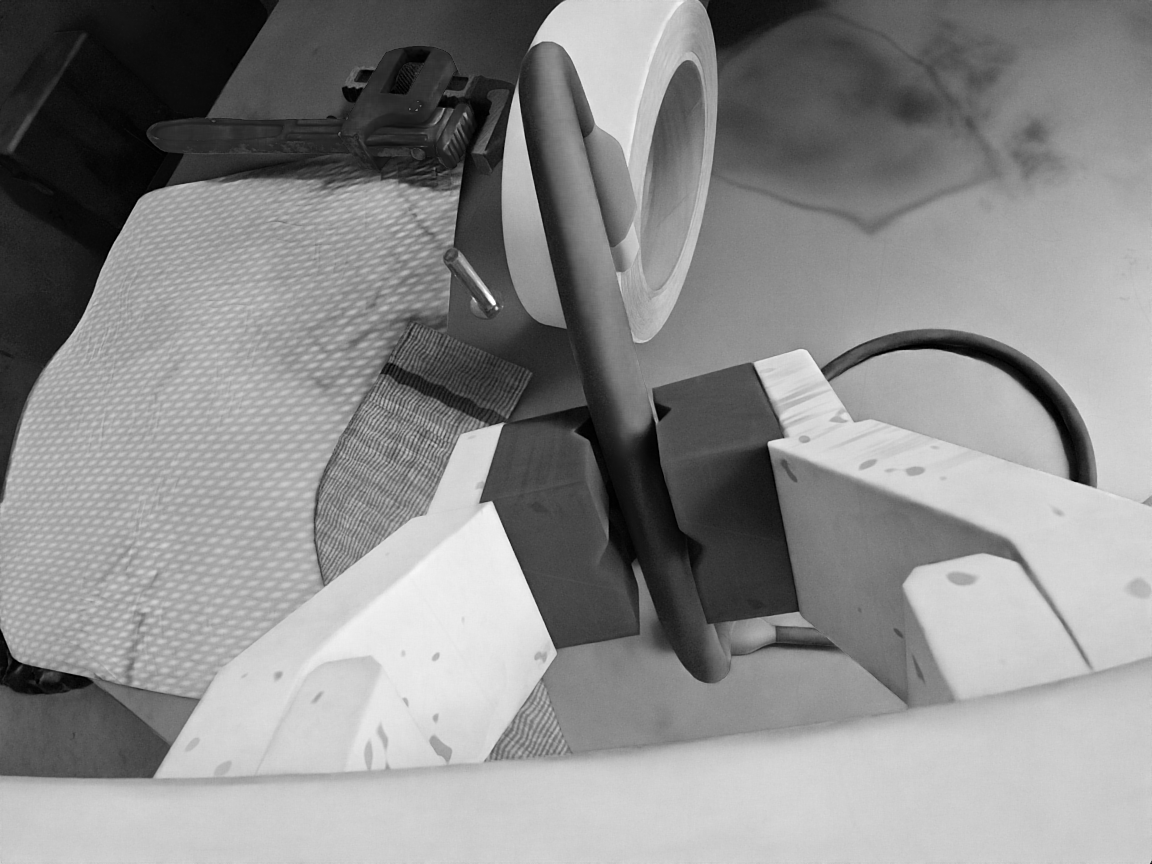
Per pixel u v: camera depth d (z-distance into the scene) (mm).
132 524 332
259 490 312
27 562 348
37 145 554
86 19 611
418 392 296
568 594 59
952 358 231
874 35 282
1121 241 221
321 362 323
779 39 297
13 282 633
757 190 277
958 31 269
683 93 233
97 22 621
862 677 210
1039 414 216
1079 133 238
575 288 58
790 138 280
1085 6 252
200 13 717
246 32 778
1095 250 224
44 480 365
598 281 58
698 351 264
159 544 322
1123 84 237
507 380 284
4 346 647
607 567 58
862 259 253
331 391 316
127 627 313
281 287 348
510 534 57
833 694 212
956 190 249
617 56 178
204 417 338
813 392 53
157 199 401
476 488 58
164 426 345
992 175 246
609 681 236
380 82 332
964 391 227
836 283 254
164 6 677
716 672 84
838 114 276
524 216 196
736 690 222
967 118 256
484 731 55
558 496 55
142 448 346
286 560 295
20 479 373
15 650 338
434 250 322
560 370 281
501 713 57
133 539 329
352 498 290
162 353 363
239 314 352
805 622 221
